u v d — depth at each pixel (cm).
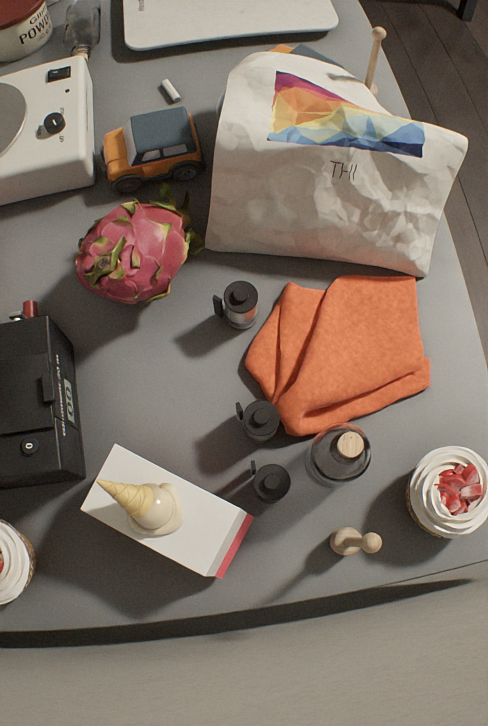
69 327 49.8
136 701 27.7
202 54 56.5
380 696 22.7
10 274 51.0
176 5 56.4
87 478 46.9
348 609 49.1
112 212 44.7
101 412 48.1
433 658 26.9
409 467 46.9
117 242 41.9
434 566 45.0
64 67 50.4
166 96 55.2
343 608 50.2
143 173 50.6
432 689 21.8
